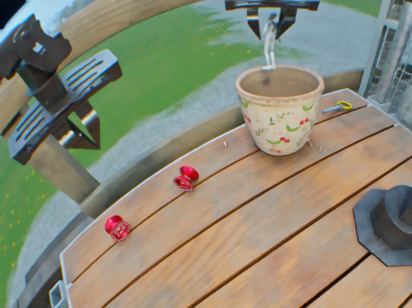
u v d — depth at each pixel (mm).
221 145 542
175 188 491
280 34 255
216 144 544
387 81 538
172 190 489
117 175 589
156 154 640
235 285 413
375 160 532
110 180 583
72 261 419
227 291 408
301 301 405
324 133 563
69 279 402
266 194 483
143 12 214
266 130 414
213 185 492
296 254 436
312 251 439
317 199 481
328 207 474
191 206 472
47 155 341
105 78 118
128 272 415
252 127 425
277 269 425
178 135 643
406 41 378
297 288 413
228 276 418
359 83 932
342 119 592
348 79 866
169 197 482
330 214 469
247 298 405
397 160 537
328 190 490
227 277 418
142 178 675
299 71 397
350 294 410
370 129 581
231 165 526
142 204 476
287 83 438
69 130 126
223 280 415
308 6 185
